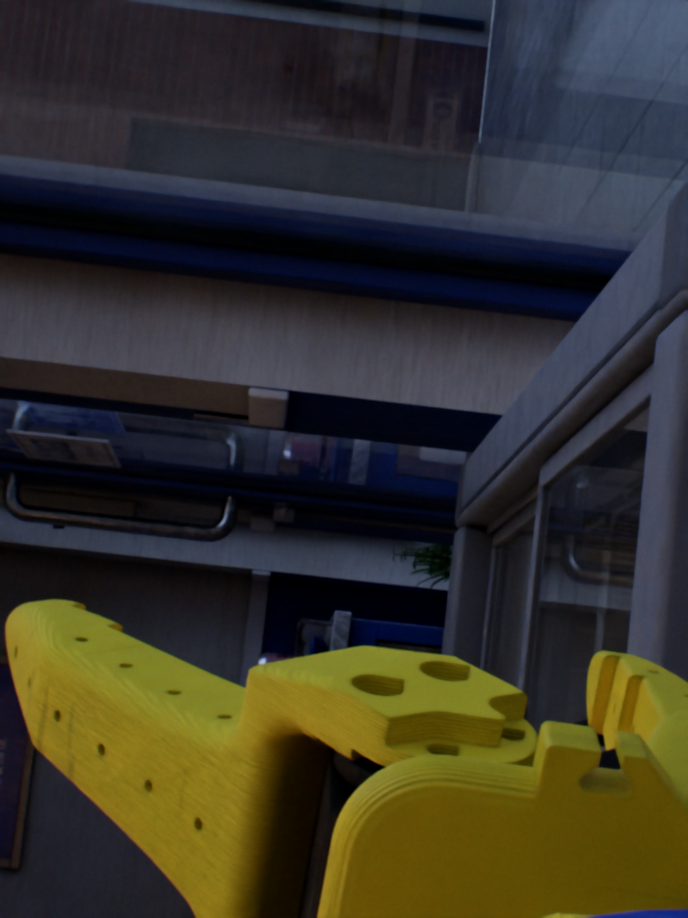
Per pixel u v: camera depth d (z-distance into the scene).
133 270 2.053
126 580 4.582
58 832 4.493
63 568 4.573
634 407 1.106
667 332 0.960
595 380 1.174
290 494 3.100
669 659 0.909
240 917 0.225
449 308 2.078
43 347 2.034
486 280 2.034
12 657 0.269
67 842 4.492
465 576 1.927
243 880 0.224
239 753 0.222
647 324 1.018
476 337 2.076
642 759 0.196
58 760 0.250
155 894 4.494
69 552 4.488
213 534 3.115
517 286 2.036
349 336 2.064
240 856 0.223
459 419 2.124
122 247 2.004
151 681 0.243
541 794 0.196
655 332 1.008
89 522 3.100
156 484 3.083
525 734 0.214
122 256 2.004
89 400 2.304
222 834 0.225
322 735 0.212
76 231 2.002
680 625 0.912
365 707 0.206
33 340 2.034
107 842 4.500
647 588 0.933
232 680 4.574
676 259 0.951
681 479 0.921
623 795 0.196
